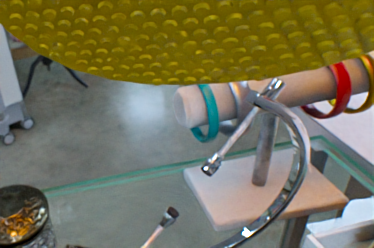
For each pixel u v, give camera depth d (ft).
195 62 0.301
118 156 6.427
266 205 1.384
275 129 1.306
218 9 0.238
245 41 0.264
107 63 0.321
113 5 0.252
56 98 8.545
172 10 0.247
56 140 7.184
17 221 1.302
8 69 6.533
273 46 0.269
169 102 7.483
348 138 1.650
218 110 1.187
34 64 8.444
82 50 0.308
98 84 8.693
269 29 0.249
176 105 1.284
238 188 1.476
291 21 0.241
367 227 0.623
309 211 1.353
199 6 0.239
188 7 0.243
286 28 0.246
